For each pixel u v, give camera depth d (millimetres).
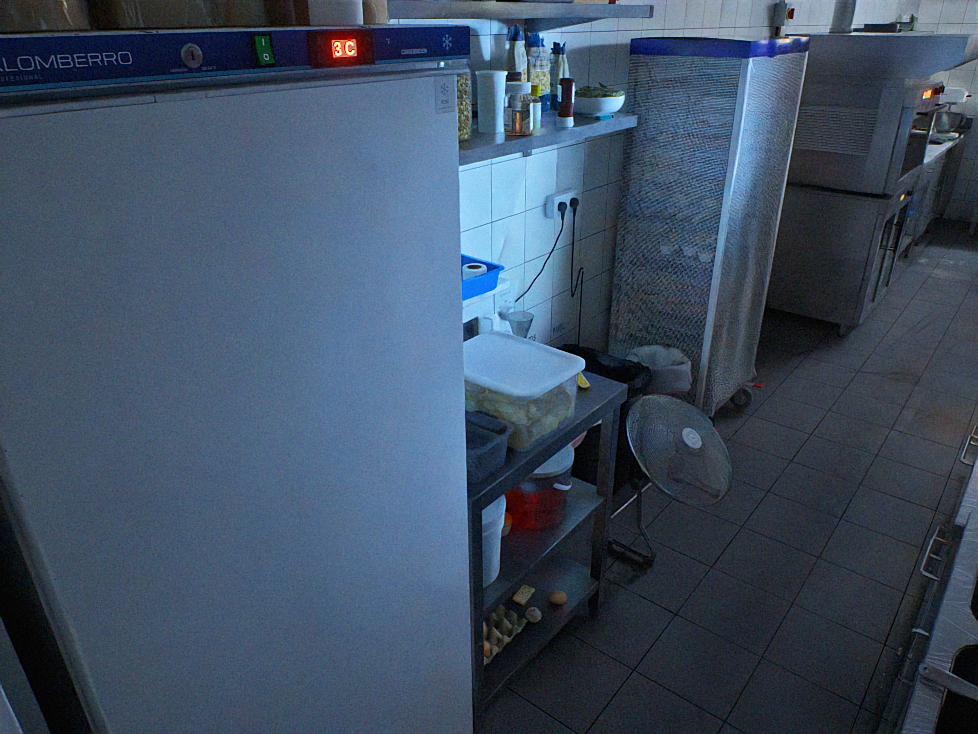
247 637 1083
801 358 4265
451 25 1067
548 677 2216
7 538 881
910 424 3568
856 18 5238
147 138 763
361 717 1380
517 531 2062
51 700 1148
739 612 2451
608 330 3446
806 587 2555
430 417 1289
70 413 779
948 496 3030
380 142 1019
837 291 4421
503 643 2025
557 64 2338
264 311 943
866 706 2109
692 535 2818
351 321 1071
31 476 765
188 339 867
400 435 1236
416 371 1222
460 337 1293
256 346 949
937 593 1628
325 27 900
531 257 2754
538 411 1768
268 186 896
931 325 4707
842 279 4377
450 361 1289
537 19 2303
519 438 1740
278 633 1134
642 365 2928
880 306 5020
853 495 3045
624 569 2647
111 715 928
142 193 775
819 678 2202
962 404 3748
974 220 6472
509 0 1751
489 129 1944
